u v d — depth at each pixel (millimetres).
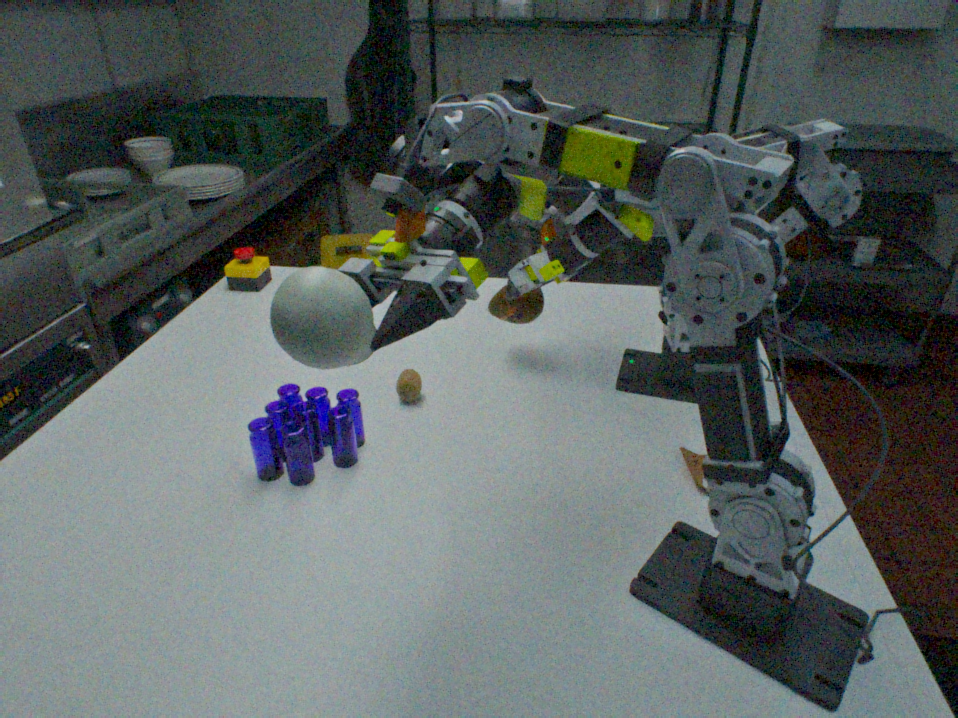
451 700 580
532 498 808
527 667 609
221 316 1244
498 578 699
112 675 600
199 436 915
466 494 814
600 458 877
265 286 1368
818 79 2518
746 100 2590
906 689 593
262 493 814
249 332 1187
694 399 989
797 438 924
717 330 521
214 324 1214
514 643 631
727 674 604
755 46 2490
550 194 869
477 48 2626
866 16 2265
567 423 947
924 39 2406
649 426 942
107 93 2281
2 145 1139
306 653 620
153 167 2221
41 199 1230
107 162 2305
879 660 618
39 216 1228
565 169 529
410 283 538
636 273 2953
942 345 2979
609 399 1002
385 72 2644
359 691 587
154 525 765
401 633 640
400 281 585
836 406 2543
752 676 603
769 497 561
